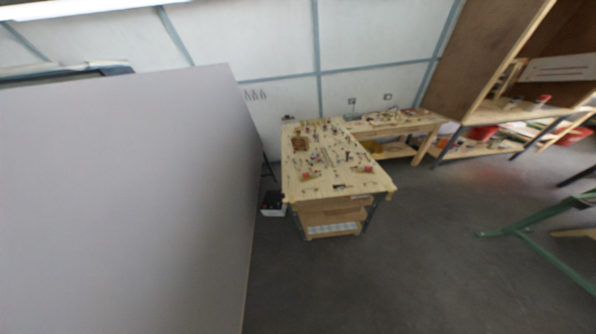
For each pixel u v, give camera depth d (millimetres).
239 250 718
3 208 187
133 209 325
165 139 446
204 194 562
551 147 2342
